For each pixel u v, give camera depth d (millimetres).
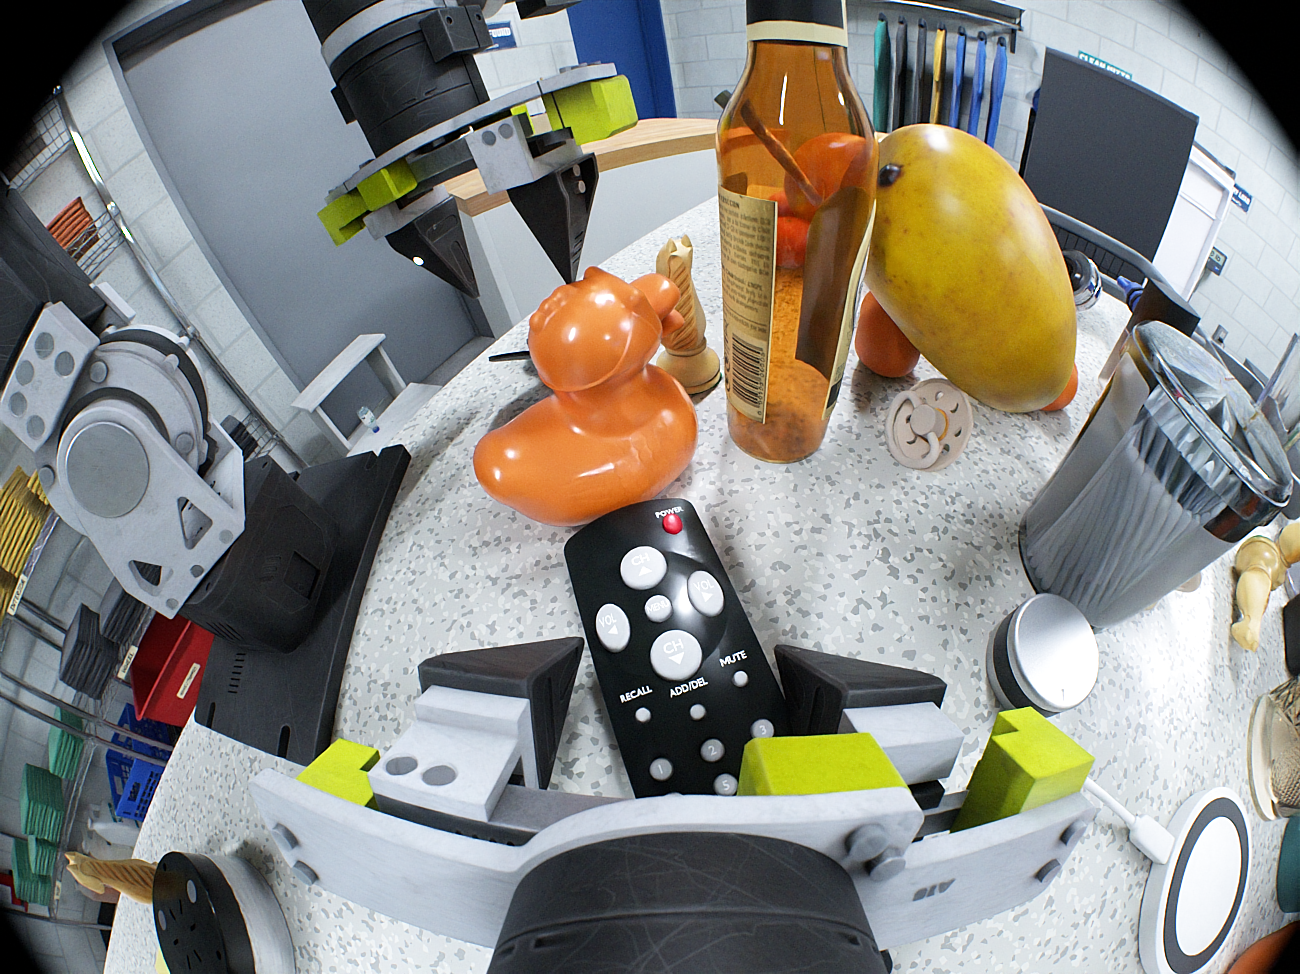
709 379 217
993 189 82
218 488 136
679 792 106
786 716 114
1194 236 504
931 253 104
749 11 55
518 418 167
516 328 293
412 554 192
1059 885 77
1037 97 901
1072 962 56
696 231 359
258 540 140
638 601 137
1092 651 102
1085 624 107
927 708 77
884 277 127
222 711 147
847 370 219
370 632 172
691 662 122
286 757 133
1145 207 436
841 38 55
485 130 102
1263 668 71
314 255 1165
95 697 525
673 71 1907
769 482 185
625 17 1482
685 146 663
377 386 1727
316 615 170
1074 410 185
